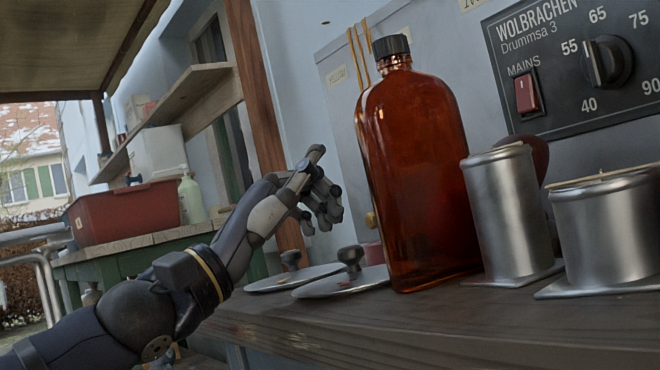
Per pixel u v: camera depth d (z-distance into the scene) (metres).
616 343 0.241
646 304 0.283
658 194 0.330
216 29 2.995
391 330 0.380
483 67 0.630
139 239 1.692
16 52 3.272
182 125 2.460
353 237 1.883
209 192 3.272
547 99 0.560
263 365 0.699
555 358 0.266
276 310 0.566
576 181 0.368
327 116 1.890
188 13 2.994
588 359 0.250
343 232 1.929
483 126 0.645
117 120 4.479
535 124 0.579
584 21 0.509
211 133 3.264
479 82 0.639
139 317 0.477
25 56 3.350
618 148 0.507
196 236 1.817
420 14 0.698
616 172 0.348
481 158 0.430
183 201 2.056
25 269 9.022
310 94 1.956
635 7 0.463
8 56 3.311
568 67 0.533
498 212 0.427
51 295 1.702
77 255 1.791
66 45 3.297
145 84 3.642
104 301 0.487
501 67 0.603
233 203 2.171
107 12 2.964
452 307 0.398
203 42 3.177
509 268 0.426
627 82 0.484
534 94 0.567
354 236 1.877
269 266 2.483
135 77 3.826
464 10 0.637
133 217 1.762
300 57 1.969
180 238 1.792
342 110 0.878
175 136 2.342
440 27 0.674
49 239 1.896
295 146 2.105
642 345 0.229
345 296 0.555
